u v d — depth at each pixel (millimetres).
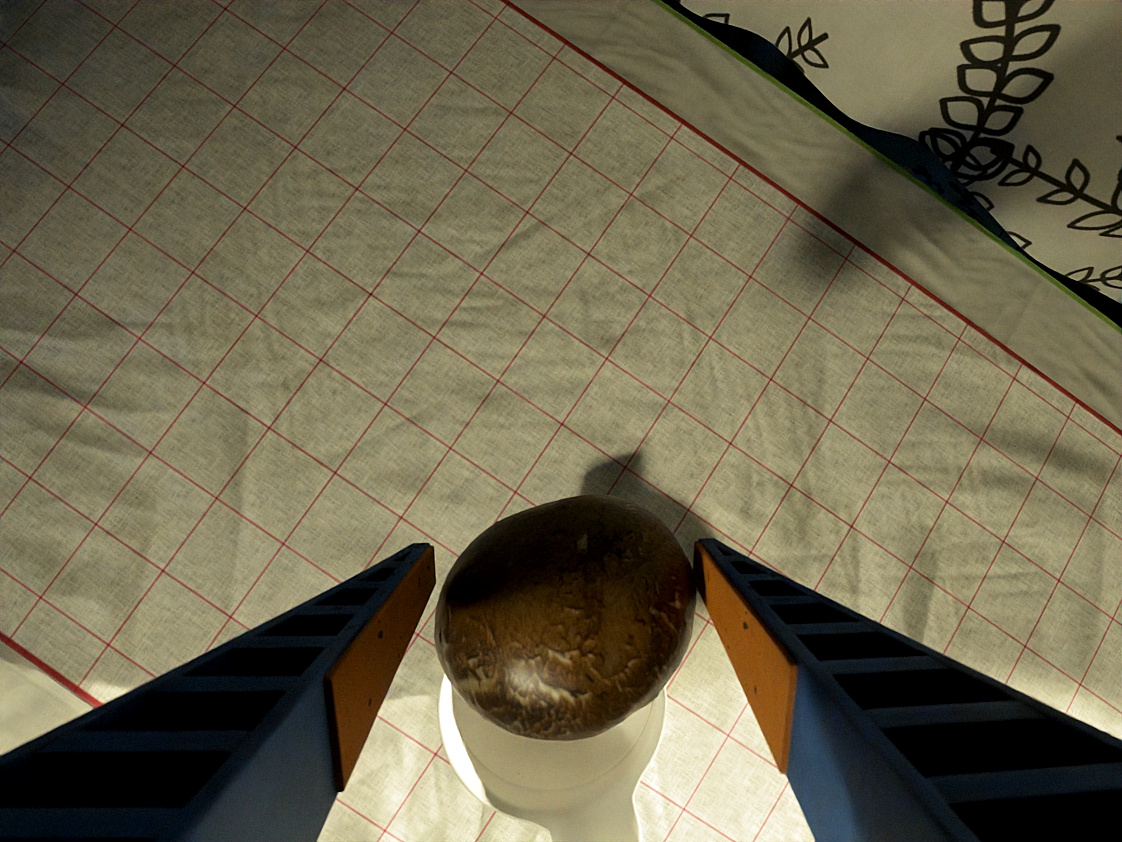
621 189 381
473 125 376
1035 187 366
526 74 383
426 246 365
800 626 72
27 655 319
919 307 392
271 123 364
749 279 382
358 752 69
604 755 303
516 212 372
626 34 394
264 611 334
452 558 347
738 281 382
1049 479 388
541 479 357
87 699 320
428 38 379
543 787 289
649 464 364
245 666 67
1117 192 329
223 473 340
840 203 396
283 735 52
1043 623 377
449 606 99
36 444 331
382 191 366
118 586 328
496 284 366
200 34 365
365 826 327
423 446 352
